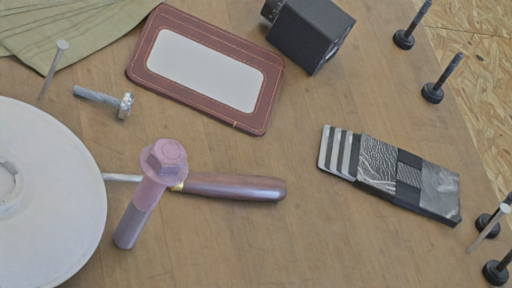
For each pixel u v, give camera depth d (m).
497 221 0.757
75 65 0.760
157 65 0.784
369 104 0.852
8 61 0.739
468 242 0.790
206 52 0.808
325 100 0.835
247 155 0.765
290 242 0.726
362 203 0.776
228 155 0.758
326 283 0.714
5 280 0.608
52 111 0.724
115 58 0.779
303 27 0.833
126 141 0.731
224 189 0.720
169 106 0.768
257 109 0.792
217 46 0.815
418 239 0.773
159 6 0.820
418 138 0.846
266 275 0.699
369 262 0.741
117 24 0.797
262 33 0.860
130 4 0.813
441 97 0.882
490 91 2.394
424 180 0.806
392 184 0.789
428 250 0.769
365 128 0.831
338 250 0.737
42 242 0.625
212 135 0.765
